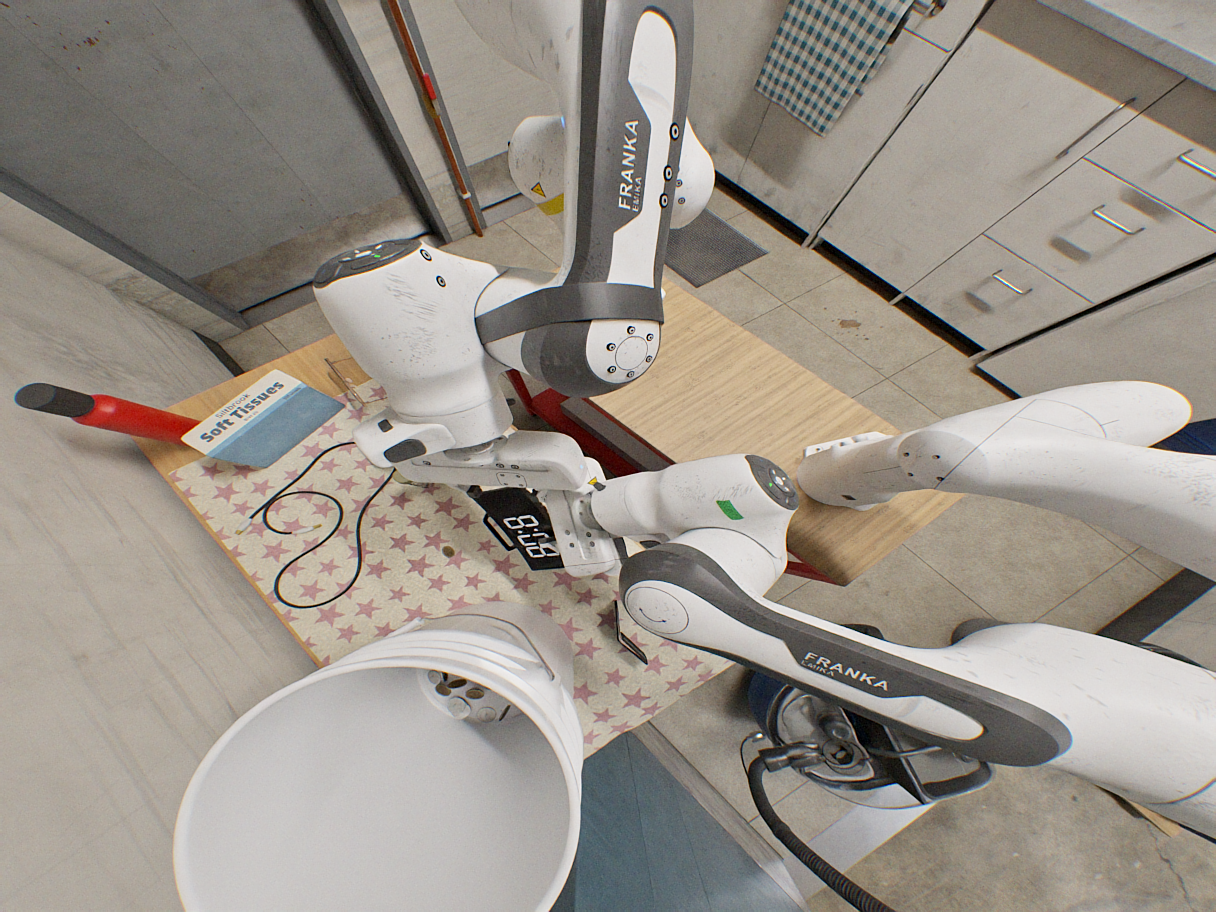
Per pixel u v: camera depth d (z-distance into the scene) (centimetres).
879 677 22.2
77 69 91.0
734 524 33.7
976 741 20.8
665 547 30.2
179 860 29.2
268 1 95.9
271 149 121.6
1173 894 116.4
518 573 69.6
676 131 19.7
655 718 127.5
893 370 159.4
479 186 167.3
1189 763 18.9
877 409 155.0
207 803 31.4
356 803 42.5
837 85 117.2
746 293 168.2
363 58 106.3
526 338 24.2
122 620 50.4
